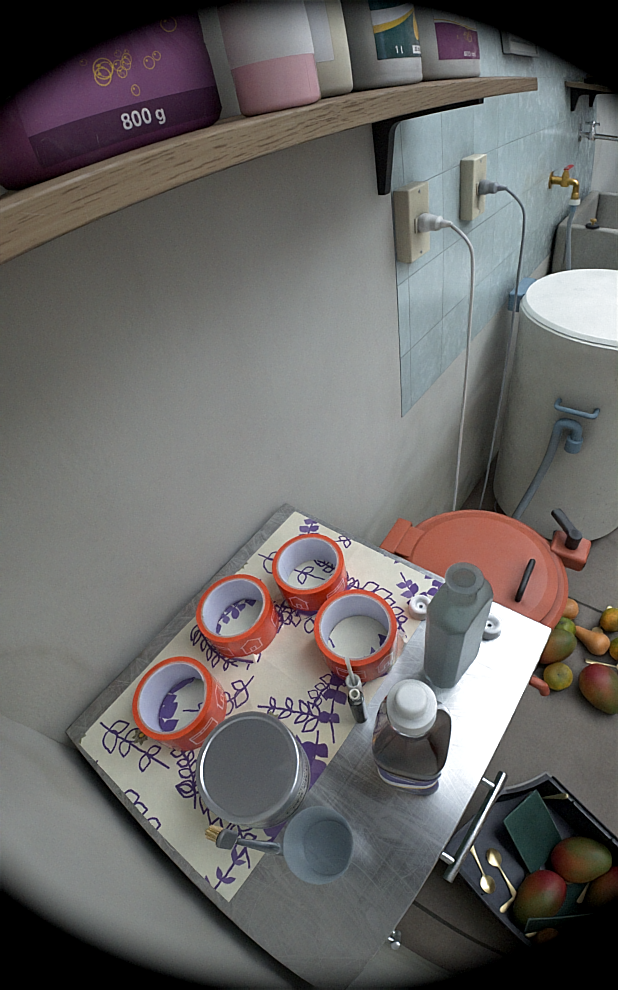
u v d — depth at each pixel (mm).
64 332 369
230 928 382
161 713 505
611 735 1092
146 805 434
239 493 637
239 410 577
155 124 248
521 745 1127
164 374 468
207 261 457
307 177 518
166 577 580
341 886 362
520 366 1235
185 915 343
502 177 969
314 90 269
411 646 514
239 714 430
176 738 434
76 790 429
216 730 423
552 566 840
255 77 253
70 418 403
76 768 489
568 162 1368
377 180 622
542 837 930
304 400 681
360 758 439
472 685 471
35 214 162
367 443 900
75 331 377
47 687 483
